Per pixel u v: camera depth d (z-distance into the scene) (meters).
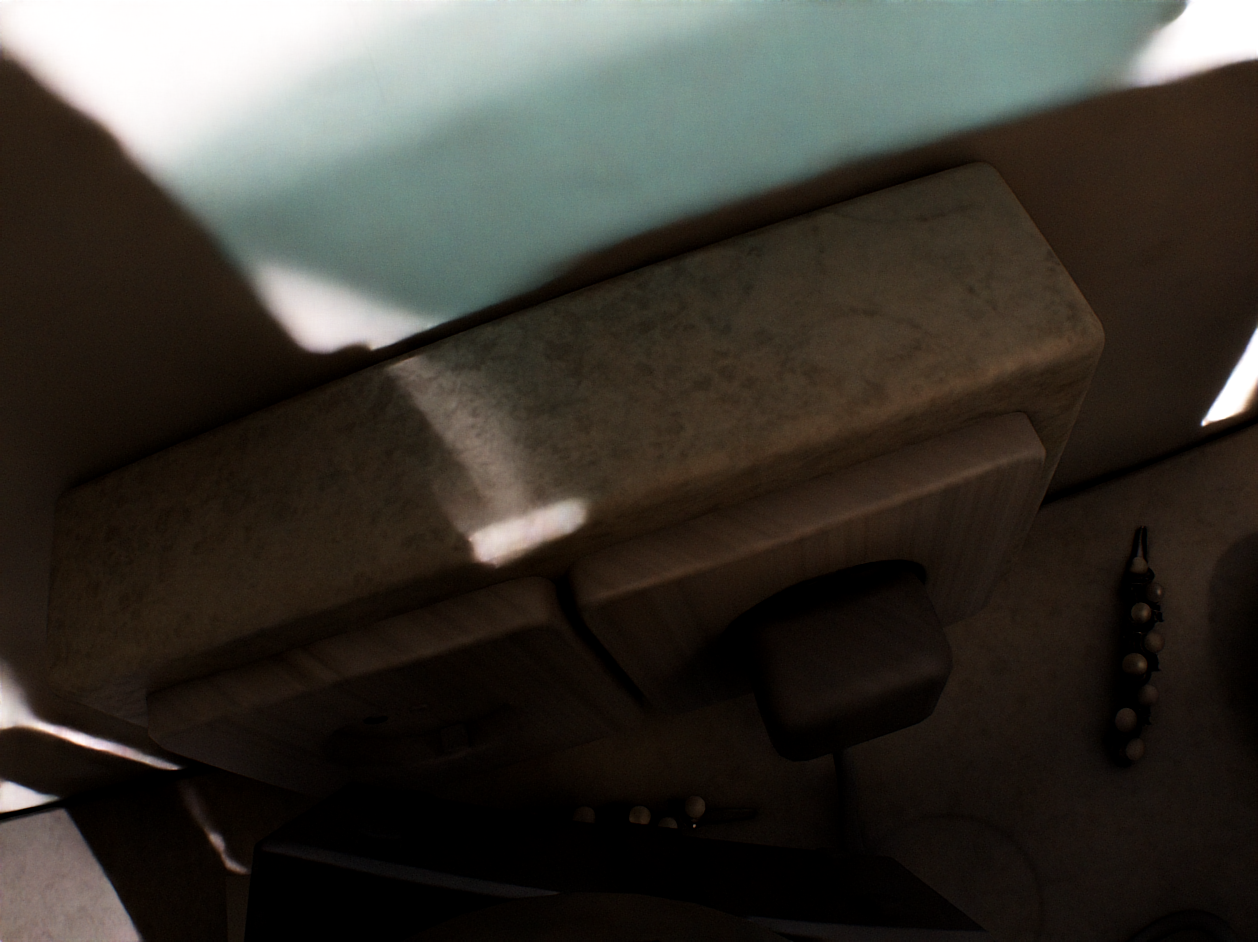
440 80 0.120
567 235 0.153
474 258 0.152
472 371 0.156
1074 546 0.298
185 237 0.131
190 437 0.173
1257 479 0.289
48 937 0.320
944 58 0.135
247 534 0.153
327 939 0.107
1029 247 0.141
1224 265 0.207
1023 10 0.129
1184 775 0.255
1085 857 0.253
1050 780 0.267
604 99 0.130
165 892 0.319
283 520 0.152
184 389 0.160
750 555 0.145
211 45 0.106
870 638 0.154
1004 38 0.133
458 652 0.150
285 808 0.324
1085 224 0.180
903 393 0.135
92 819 0.341
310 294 0.149
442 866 0.113
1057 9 0.129
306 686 0.152
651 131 0.137
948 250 0.144
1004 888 0.256
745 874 0.131
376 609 0.150
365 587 0.144
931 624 0.154
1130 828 0.253
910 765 0.281
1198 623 0.274
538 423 0.148
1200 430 0.298
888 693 0.152
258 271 0.142
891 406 0.135
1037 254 0.140
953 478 0.141
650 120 0.135
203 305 0.144
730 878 0.127
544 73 0.123
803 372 0.141
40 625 0.220
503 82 0.123
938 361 0.136
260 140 0.121
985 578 0.187
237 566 0.150
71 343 0.142
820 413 0.137
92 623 0.153
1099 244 0.188
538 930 0.081
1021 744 0.274
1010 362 0.133
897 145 0.150
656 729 0.307
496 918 0.087
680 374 0.146
